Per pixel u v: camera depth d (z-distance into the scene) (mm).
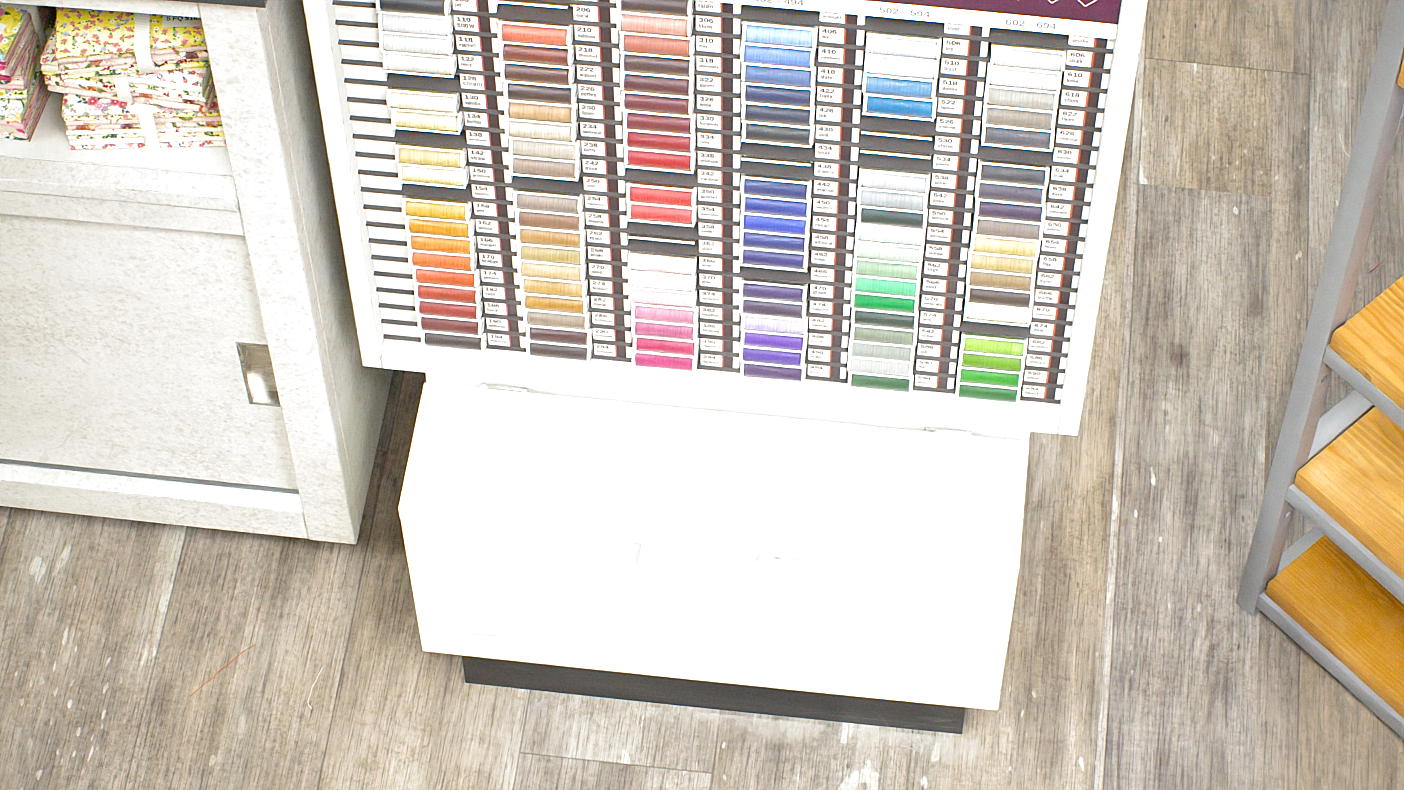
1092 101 2354
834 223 2517
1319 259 3232
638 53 2355
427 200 2538
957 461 2681
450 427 2698
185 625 2988
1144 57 3381
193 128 2506
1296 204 3272
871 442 2691
